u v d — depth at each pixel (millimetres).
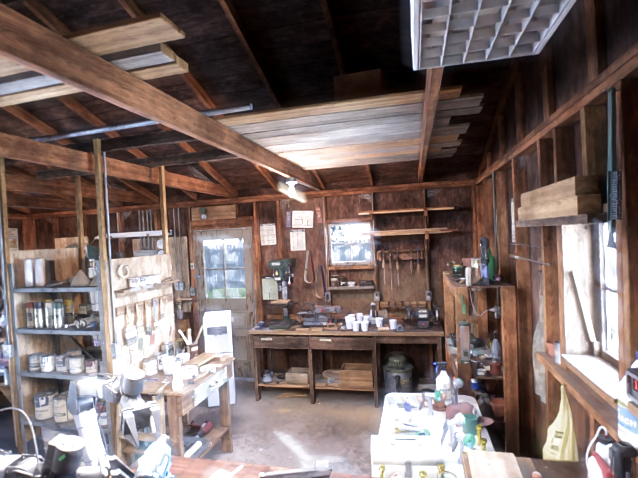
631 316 1337
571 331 1931
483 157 4188
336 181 4954
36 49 1178
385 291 4872
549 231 2212
